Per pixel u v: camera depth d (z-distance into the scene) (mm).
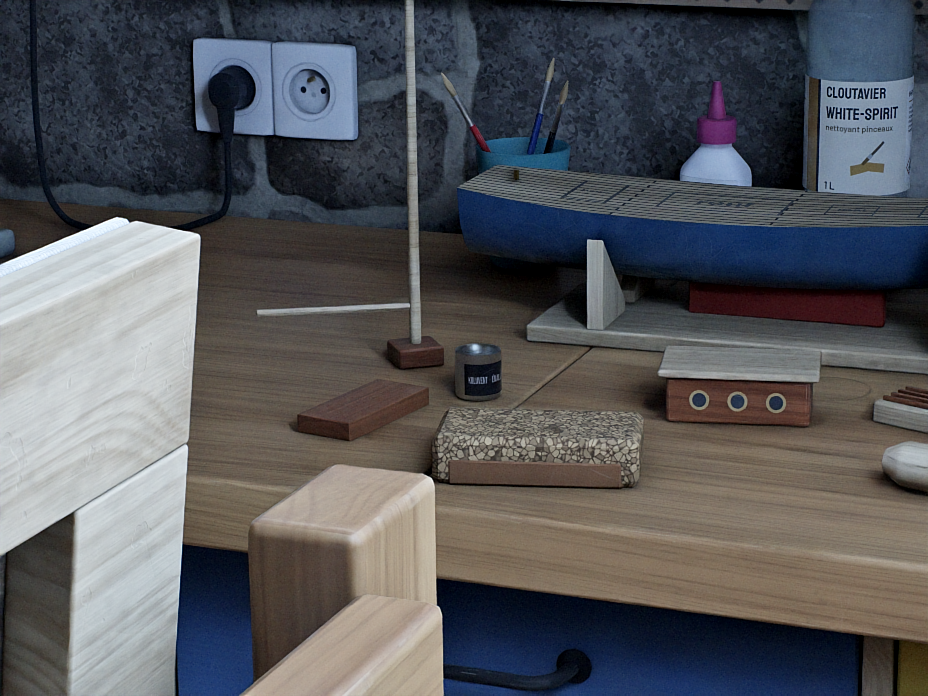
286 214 2117
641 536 1320
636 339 1668
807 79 1799
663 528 1323
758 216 1655
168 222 2084
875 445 1460
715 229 1635
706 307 1714
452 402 1558
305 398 1570
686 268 1666
